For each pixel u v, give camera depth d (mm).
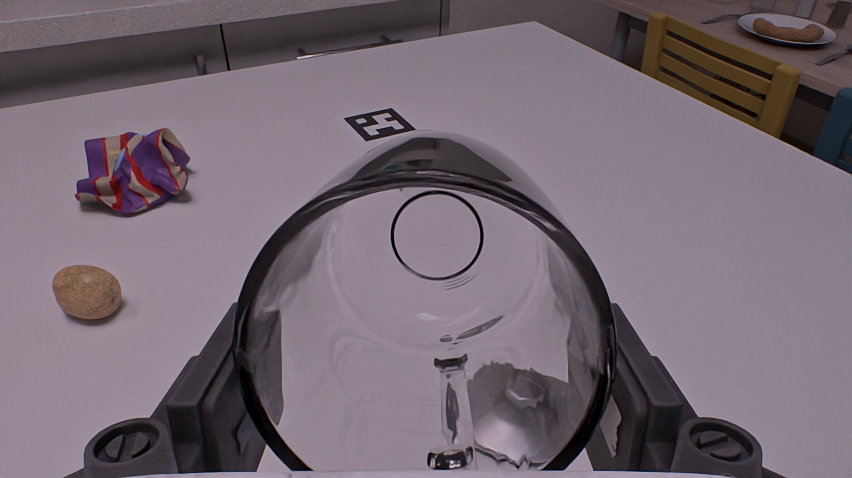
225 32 953
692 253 597
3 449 401
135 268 550
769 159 755
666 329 512
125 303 514
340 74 920
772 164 745
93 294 471
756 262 589
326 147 739
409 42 1040
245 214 622
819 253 604
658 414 100
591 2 1843
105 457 93
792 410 449
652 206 661
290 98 846
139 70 921
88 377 451
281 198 648
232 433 110
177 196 644
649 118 836
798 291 557
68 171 676
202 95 844
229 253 571
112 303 485
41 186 650
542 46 1048
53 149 712
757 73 1304
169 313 506
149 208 625
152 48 913
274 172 689
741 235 624
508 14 1711
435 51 1011
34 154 702
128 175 621
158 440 93
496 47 1036
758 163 746
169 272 547
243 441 116
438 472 67
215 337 118
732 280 566
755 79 1204
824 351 498
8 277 534
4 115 776
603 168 723
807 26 1297
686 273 572
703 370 477
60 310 504
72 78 881
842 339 510
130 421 98
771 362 487
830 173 732
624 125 816
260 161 707
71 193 641
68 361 462
